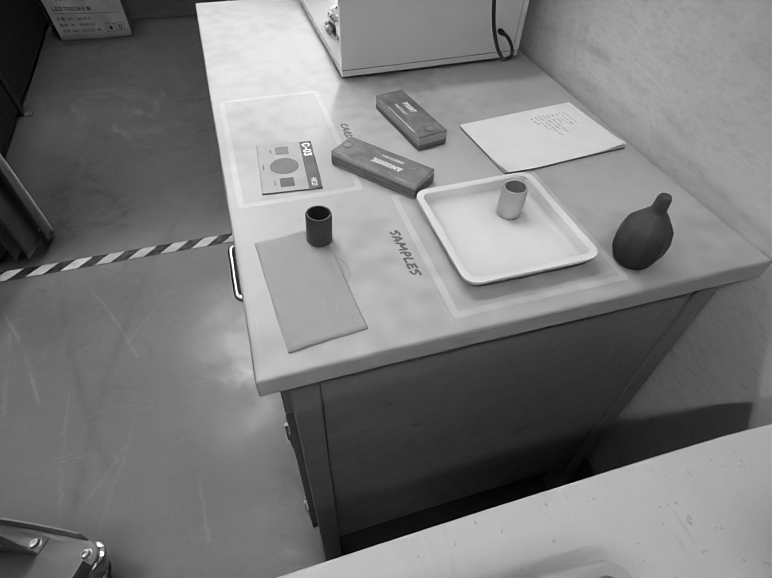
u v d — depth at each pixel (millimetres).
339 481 784
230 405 1349
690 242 634
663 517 406
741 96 634
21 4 2760
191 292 1627
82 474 1219
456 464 884
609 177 728
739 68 632
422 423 720
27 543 1004
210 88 898
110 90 2558
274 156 750
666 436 879
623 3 780
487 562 380
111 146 2207
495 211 666
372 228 645
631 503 412
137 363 1437
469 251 611
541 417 837
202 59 2829
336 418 634
